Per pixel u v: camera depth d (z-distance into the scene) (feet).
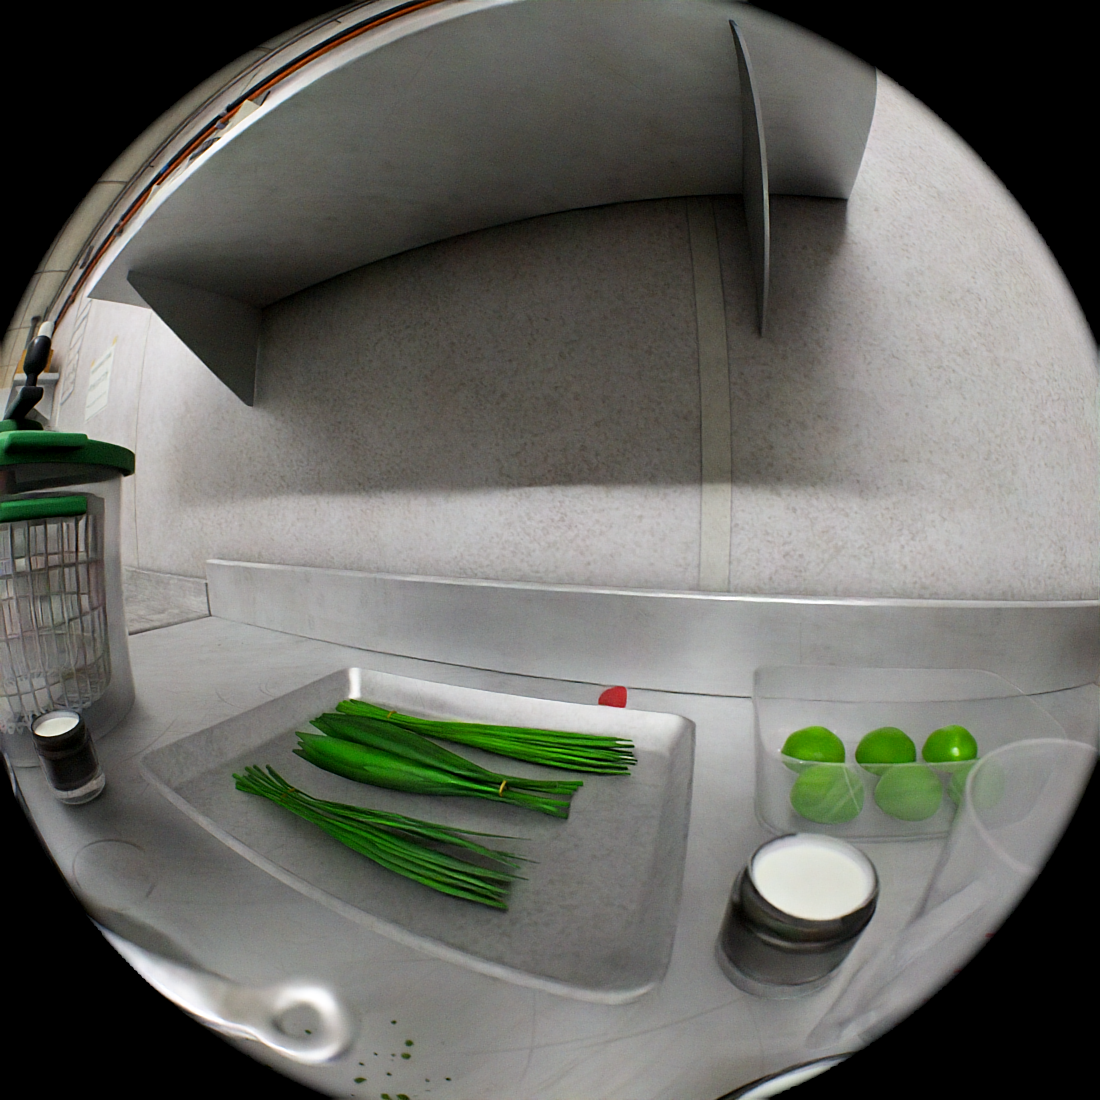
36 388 0.614
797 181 1.073
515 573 1.653
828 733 0.896
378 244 1.580
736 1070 0.245
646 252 1.372
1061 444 0.913
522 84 0.784
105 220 3.400
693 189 1.235
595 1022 0.369
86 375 3.241
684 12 0.438
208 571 2.213
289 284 1.796
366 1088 0.209
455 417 1.672
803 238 1.187
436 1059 0.295
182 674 1.381
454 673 1.611
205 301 1.655
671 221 1.327
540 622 1.551
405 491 1.778
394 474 1.789
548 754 0.997
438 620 1.688
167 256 1.238
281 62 2.018
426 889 0.604
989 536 1.086
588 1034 0.349
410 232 1.520
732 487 1.377
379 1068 0.258
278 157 0.913
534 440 1.578
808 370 1.252
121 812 0.588
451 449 1.690
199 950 0.355
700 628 1.375
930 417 1.127
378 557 1.856
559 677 1.548
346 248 1.572
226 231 1.230
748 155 0.920
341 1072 0.228
